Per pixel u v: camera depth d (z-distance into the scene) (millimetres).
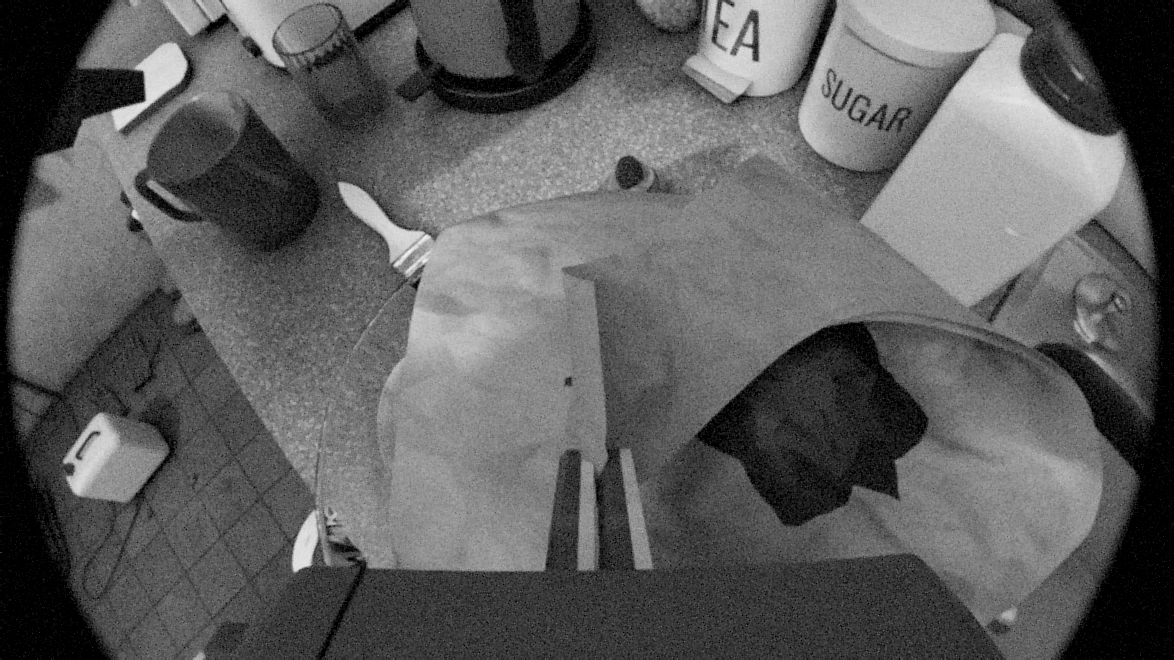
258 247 424
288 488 1262
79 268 1274
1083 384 357
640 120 446
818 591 63
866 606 60
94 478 1110
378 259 419
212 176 338
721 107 444
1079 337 340
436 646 57
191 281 431
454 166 446
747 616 60
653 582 66
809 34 389
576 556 87
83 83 226
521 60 362
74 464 1099
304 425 373
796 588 64
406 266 396
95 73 231
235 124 396
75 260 1250
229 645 68
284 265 426
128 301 1472
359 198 425
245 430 1329
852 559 68
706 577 67
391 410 242
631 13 498
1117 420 345
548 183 431
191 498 1272
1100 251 362
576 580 67
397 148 460
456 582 67
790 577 66
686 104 449
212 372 1401
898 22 290
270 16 442
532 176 435
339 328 399
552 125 453
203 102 368
